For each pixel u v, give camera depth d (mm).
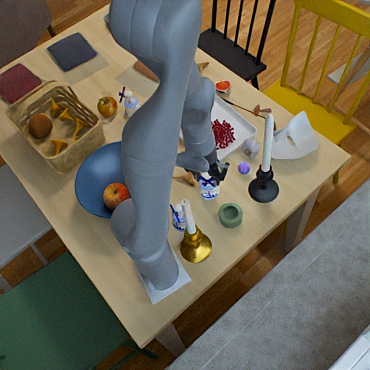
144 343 979
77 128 1334
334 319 803
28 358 1269
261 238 1086
